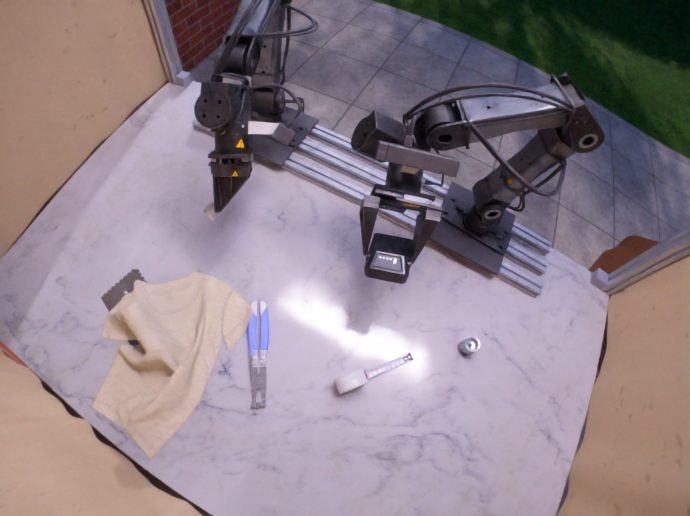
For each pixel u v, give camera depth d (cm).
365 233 58.8
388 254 58.3
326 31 233.6
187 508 53.5
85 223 77.8
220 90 47.4
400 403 68.7
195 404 64.3
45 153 72.0
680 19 365.4
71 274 71.9
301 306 75.2
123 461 55.3
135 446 59.0
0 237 69.2
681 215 201.1
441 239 81.2
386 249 60.3
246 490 58.6
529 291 80.6
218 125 49.5
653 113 256.6
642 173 213.3
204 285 73.9
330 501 59.4
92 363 64.5
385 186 56.5
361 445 64.6
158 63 93.4
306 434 64.6
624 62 292.9
